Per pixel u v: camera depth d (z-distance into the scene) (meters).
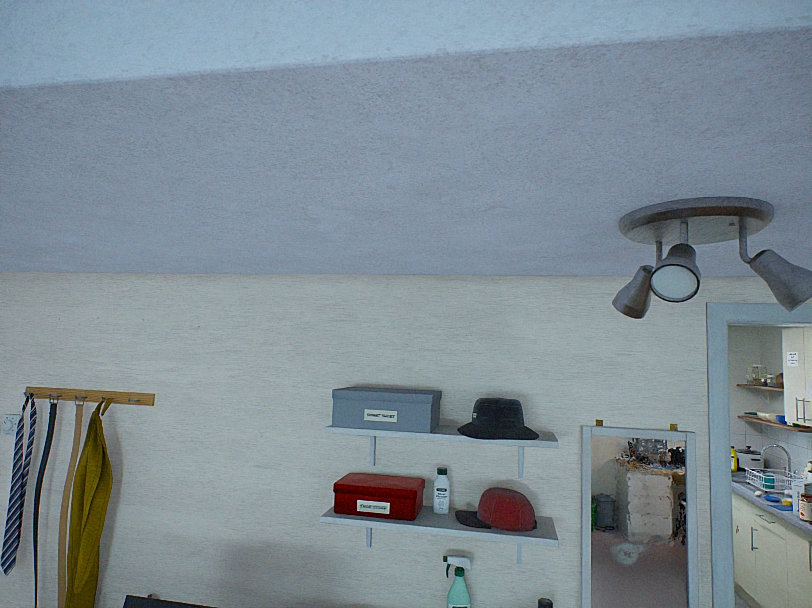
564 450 1.800
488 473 1.839
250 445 2.019
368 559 1.886
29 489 2.185
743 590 4.127
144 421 2.117
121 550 2.075
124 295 2.199
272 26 0.398
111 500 2.107
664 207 0.683
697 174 0.582
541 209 0.737
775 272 0.669
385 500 1.698
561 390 1.823
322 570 1.914
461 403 1.884
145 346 2.154
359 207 0.761
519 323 1.875
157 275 2.179
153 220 0.885
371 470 1.919
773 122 0.454
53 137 0.547
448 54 0.371
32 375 2.243
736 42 0.346
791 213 0.712
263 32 0.399
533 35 0.358
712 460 1.697
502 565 1.797
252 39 0.400
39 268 1.496
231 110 0.470
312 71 0.400
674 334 1.773
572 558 1.757
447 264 1.191
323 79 0.411
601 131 0.484
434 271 1.292
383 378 1.948
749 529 3.904
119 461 2.119
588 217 0.768
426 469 1.882
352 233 0.925
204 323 2.114
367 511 1.705
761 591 3.705
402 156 0.563
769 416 4.429
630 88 0.408
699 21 0.338
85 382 2.189
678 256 0.630
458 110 0.454
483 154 0.549
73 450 2.108
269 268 1.342
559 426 1.811
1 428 2.214
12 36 0.446
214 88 0.432
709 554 1.681
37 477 2.115
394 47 0.377
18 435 2.164
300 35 0.392
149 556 2.049
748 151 0.516
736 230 0.722
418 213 0.781
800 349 3.731
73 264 1.398
